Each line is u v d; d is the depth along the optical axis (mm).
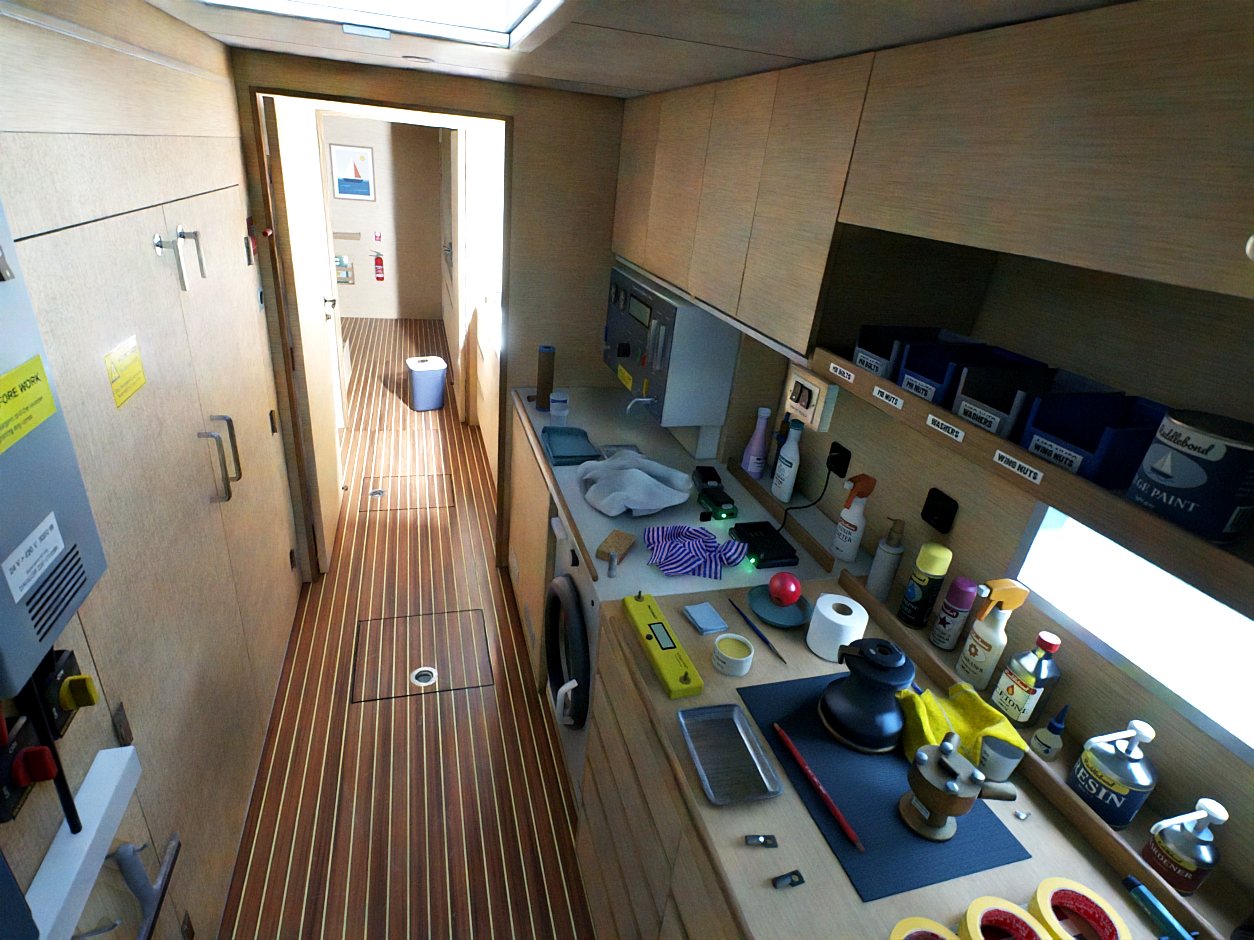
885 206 1058
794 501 1960
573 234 2467
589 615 1688
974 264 1304
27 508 701
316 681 2307
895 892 894
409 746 2095
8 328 679
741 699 1200
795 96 1292
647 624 1325
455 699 2290
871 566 1525
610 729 1420
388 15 1146
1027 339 1255
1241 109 602
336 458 3292
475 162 3840
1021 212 822
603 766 1489
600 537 1671
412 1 1148
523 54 1250
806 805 1006
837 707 1131
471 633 2609
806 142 1262
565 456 2052
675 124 1876
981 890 910
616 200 2440
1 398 660
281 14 1099
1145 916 898
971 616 1408
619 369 2454
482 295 4190
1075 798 1014
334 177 6361
